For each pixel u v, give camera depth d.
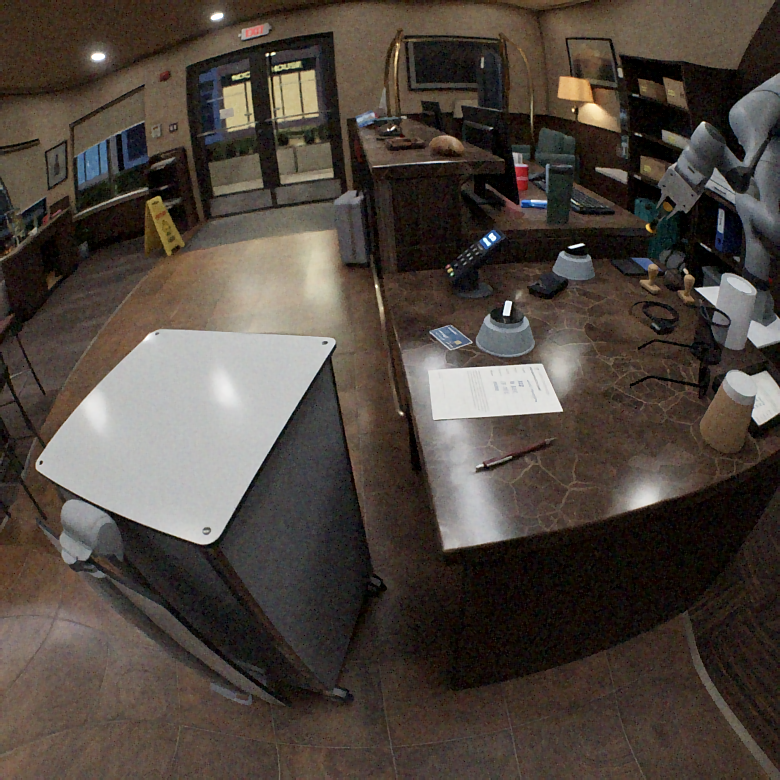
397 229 1.167
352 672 1.067
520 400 0.758
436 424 0.725
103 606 1.150
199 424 0.638
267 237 4.214
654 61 1.836
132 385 0.733
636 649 0.993
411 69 4.358
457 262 1.085
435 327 0.977
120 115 4.042
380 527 1.495
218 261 3.794
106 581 0.447
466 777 0.708
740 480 0.579
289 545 0.704
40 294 3.562
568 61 3.802
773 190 0.769
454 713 0.936
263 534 0.616
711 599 1.036
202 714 0.863
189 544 0.509
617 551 0.619
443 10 3.870
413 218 1.154
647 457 0.625
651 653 0.956
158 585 0.685
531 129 2.913
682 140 2.134
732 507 0.643
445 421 0.730
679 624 1.010
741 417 0.566
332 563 0.916
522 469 0.633
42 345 2.858
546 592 0.660
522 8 3.801
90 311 3.245
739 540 0.792
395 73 2.571
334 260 3.540
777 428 0.616
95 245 4.963
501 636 0.756
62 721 0.794
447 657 1.095
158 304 3.158
